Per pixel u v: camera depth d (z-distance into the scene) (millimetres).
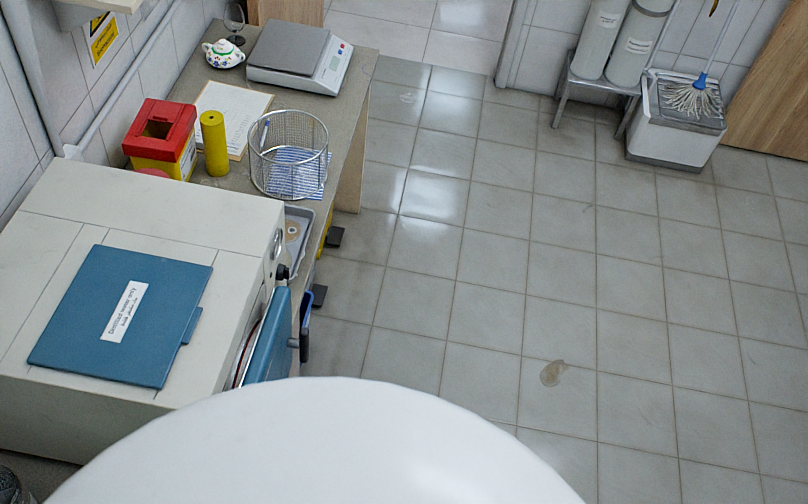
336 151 2204
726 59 3566
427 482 368
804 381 2915
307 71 2302
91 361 1236
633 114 3613
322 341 2784
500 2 4425
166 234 1437
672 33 3506
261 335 1392
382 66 3900
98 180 1506
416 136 3578
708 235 3371
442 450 390
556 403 2727
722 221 3440
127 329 1283
